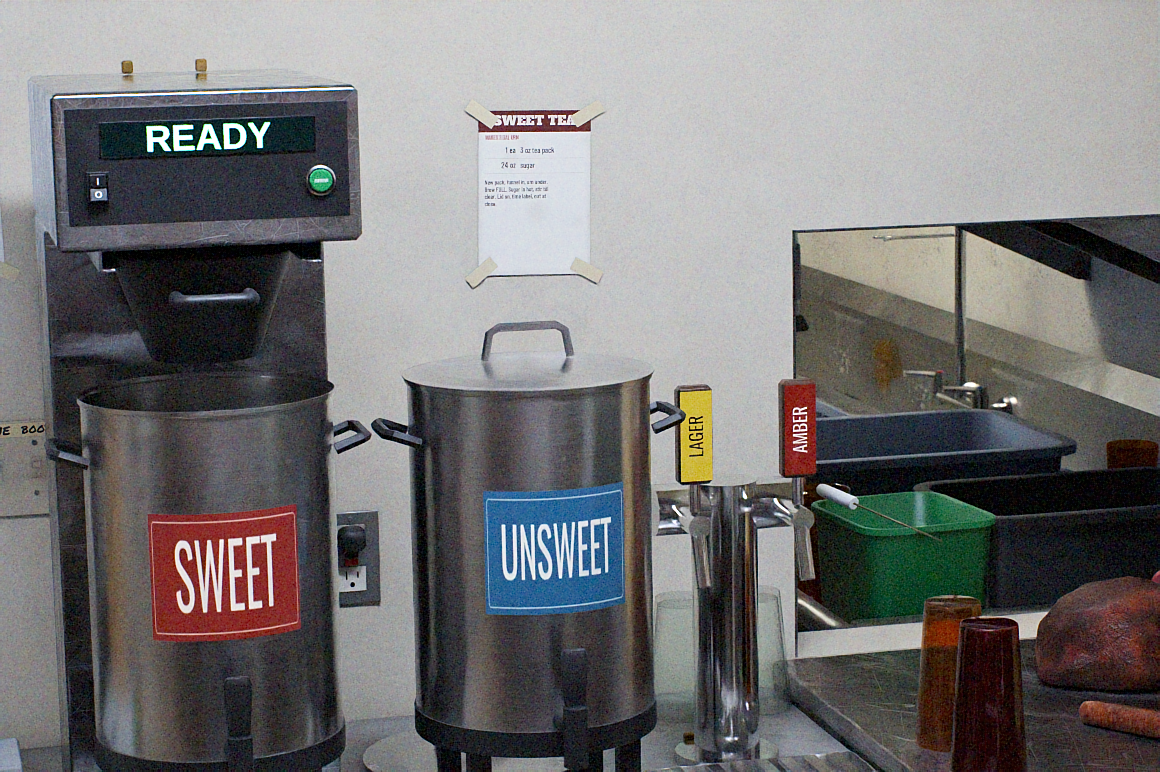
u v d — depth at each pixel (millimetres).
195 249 2729
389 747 3123
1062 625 3240
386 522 3265
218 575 2571
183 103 2513
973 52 3364
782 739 3170
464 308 3250
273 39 3146
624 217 3283
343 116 2550
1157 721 3023
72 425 2785
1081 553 3942
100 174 2498
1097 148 3425
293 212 2552
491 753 2687
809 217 3343
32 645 3180
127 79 2769
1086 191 3430
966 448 4647
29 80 2905
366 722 3274
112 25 3098
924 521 3890
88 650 2824
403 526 3271
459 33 3200
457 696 2699
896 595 3668
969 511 3780
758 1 3285
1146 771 2920
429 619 2718
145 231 2521
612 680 2700
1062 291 4943
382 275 3220
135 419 2558
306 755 2641
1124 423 4558
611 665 2697
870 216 3362
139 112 2502
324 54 3164
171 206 2522
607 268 3288
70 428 2785
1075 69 3402
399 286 3227
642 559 2725
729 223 3318
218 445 2553
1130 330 4675
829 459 4587
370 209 3204
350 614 3271
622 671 2709
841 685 3288
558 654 2668
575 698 2622
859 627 3598
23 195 3101
